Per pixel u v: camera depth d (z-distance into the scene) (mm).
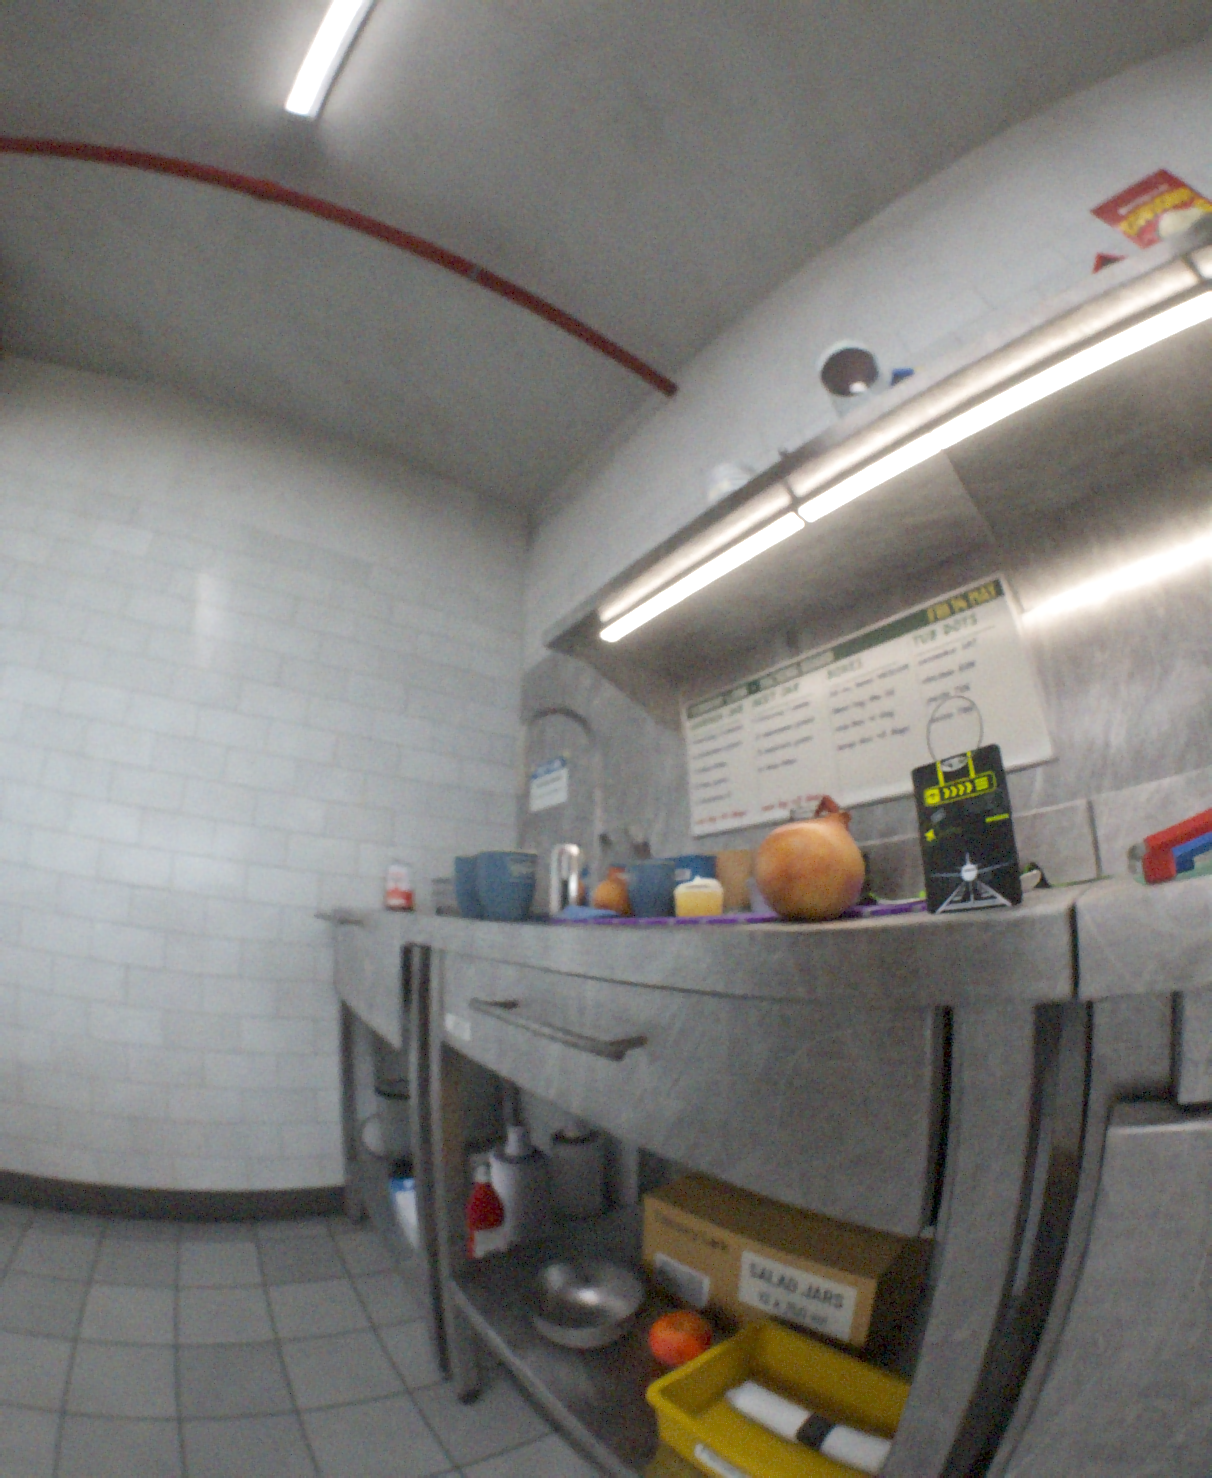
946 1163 188
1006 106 410
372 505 1651
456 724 1664
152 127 432
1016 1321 283
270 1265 728
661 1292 520
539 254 1037
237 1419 285
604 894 803
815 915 310
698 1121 301
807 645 913
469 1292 511
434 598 1722
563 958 410
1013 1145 153
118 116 357
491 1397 474
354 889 1344
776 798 902
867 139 628
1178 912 113
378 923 877
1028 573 589
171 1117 870
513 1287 533
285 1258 771
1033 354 344
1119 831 442
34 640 916
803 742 877
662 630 964
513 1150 887
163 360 1119
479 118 658
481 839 1618
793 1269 405
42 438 940
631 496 1499
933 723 687
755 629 951
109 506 1086
